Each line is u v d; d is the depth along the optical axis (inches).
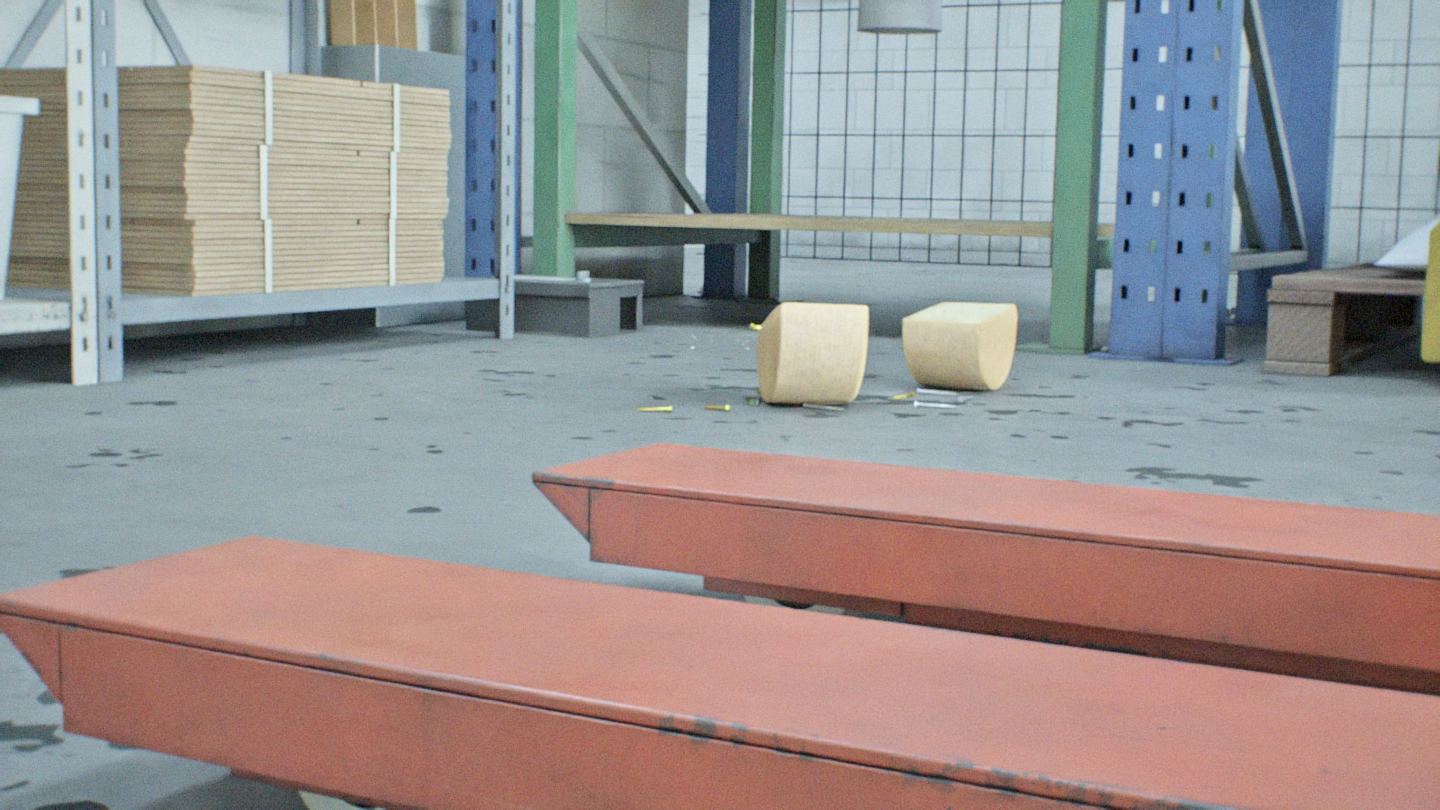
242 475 60.66
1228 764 20.27
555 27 131.76
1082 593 34.78
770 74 163.85
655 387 91.06
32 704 33.58
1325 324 104.03
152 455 64.71
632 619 26.58
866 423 78.23
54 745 31.16
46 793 28.71
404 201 108.88
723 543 38.33
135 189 94.92
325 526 51.83
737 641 25.40
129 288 95.52
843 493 38.34
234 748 25.15
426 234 111.58
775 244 166.38
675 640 25.38
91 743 31.31
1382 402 91.13
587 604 27.49
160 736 25.79
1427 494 61.87
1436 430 79.97
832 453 68.81
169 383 88.26
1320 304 104.13
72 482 58.53
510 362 102.78
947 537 35.96
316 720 24.41
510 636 25.42
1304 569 32.80
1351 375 105.57
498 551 48.75
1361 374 106.35
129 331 113.26
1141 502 37.98
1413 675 33.04
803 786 21.06
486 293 117.08
